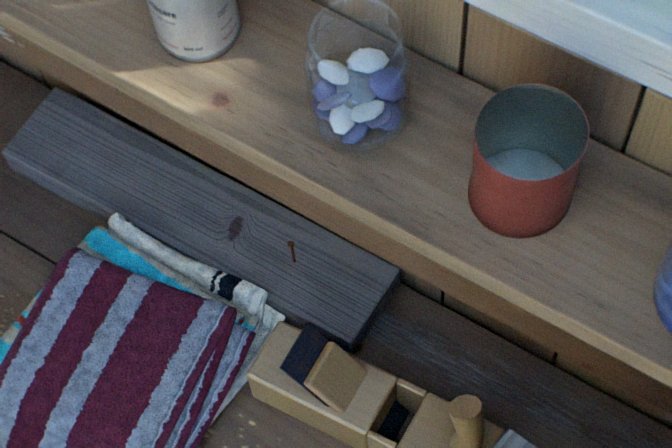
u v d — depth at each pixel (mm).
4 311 1138
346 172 765
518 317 945
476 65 776
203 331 1068
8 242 1166
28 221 1174
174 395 1047
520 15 710
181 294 1083
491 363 1091
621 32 673
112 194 1140
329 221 1000
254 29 811
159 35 796
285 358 995
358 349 1103
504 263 735
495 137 742
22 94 1230
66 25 820
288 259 1104
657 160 749
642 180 751
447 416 1012
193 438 1050
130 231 1113
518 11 708
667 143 729
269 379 1034
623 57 689
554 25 700
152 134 1192
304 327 1005
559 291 725
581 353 935
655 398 928
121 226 1115
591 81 723
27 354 1062
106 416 1042
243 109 787
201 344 1064
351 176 764
